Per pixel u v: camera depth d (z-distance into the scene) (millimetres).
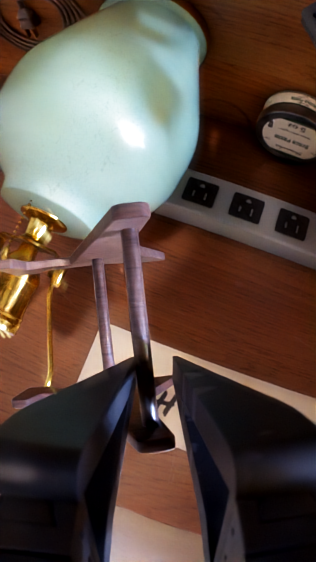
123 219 124
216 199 415
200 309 420
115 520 379
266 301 417
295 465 65
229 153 472
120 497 368
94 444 78
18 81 264
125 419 119
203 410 91
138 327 135
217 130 483
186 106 293
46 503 64
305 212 404
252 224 404
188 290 426
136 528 375
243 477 64
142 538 371
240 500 64
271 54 353
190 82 305
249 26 329
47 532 58
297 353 399
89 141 260
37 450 68
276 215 405
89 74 252
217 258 434
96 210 302
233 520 65
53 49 261
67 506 63
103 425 87
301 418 77
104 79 254
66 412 86
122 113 258
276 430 73
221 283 426
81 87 251
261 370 397
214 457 81
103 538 88
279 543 54
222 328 412
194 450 108
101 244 164
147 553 365
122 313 424
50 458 66
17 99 260
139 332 135
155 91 269
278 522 59
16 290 287
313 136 389
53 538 56
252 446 68
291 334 405
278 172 460
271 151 446
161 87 271
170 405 392
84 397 97
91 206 296
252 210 408
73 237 339
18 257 293
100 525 89
